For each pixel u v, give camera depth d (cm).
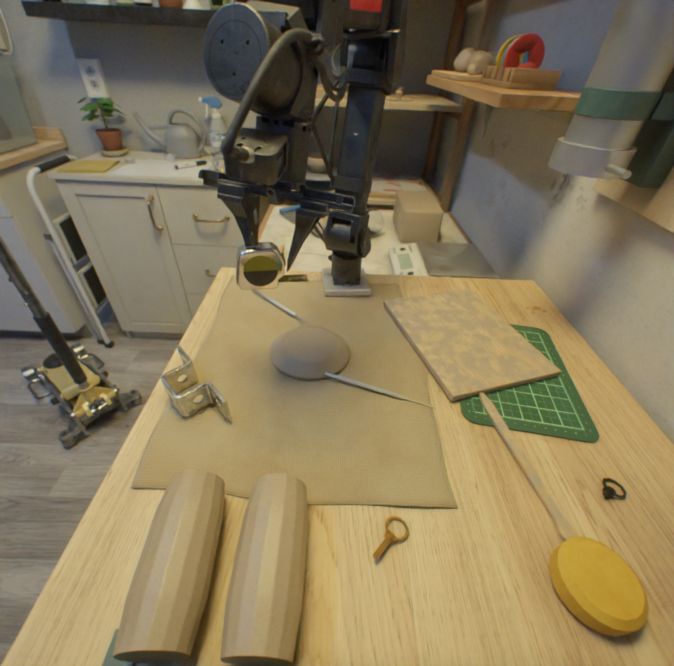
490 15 99.2
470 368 51.7
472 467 40.9
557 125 73.1
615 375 55.8
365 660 27.5
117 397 139.3
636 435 45.3
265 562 27.3
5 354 170.9
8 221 135.2
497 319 61.8
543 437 44.5
